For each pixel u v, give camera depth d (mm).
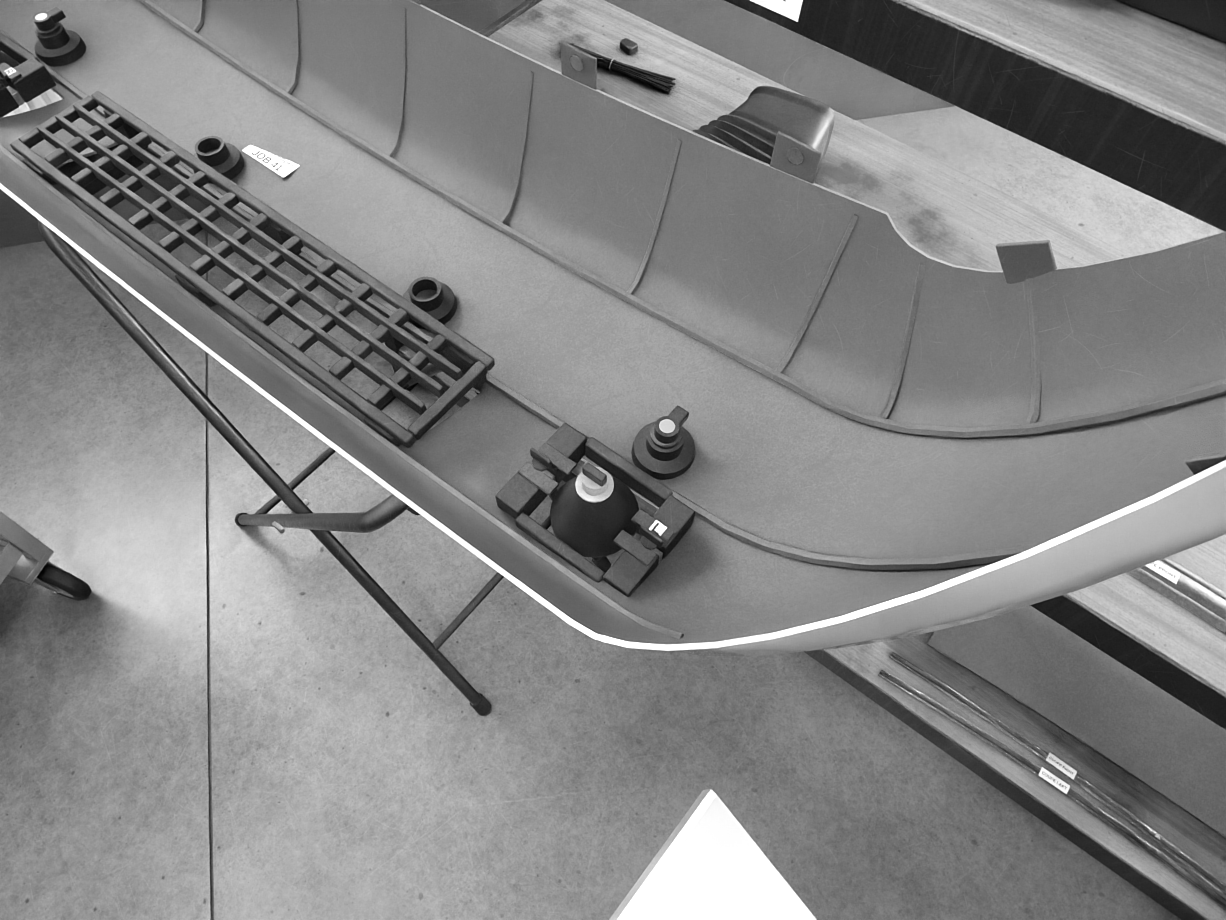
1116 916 1405
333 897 1388
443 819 1456
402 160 1013
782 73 2264
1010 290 647
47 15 1079
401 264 966
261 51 1080
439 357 806
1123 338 588
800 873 1427
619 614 674
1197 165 563
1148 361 577
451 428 830
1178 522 430
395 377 803
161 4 1133
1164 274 549
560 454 761
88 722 1521
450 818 1457
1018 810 1489
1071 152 612
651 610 698
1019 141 2448
